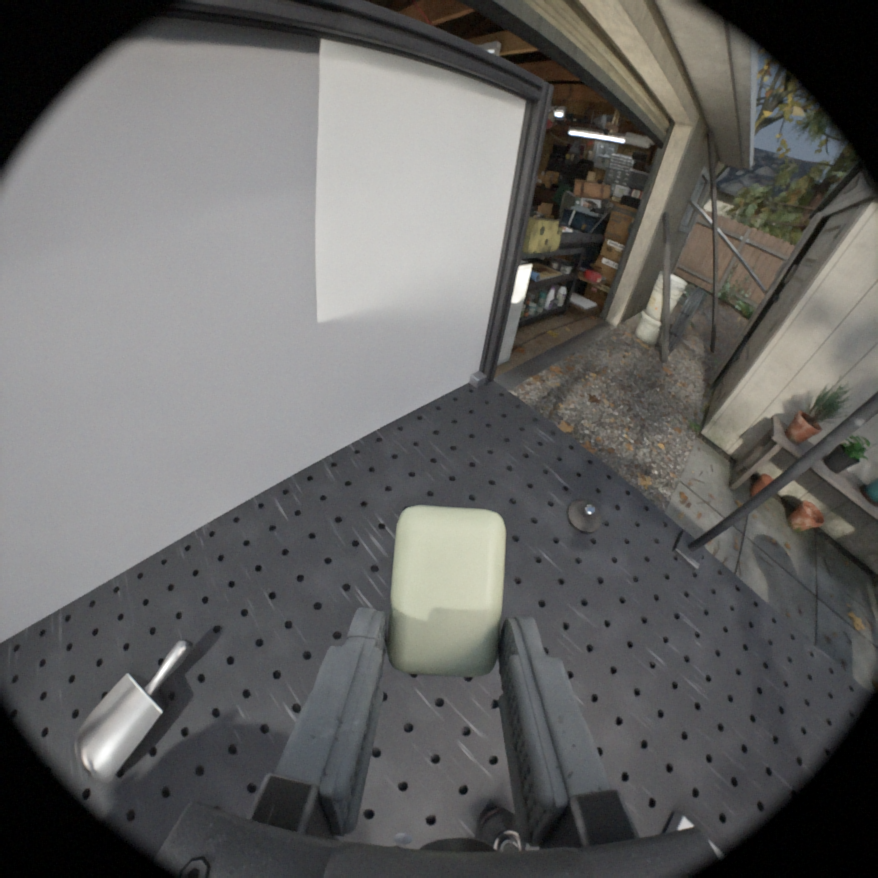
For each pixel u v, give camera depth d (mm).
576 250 2326
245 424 407
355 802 52
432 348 588
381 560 449
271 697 297
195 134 171
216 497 438
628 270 2564
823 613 984
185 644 294
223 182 212
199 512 427
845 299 918
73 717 219
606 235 2802
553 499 542
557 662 82
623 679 332
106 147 136
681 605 402
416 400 656
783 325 1212
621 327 2995
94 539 304
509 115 339
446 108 287
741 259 2573
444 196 384
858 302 879
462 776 256
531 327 2684
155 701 245
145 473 325
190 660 306
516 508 526
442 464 580
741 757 238
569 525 507
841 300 934
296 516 483
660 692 313
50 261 151
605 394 2100
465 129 323
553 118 2138
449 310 552
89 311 193
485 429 648
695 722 279
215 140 184
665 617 390
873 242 740
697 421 2009
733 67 891
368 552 455
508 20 619
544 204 2823
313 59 181
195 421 346
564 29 727
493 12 581
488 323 650
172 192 189
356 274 386
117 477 296
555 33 722
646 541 487
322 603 394
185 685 283
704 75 1032
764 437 1457
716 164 2452
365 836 204
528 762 58
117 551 340
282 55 166
